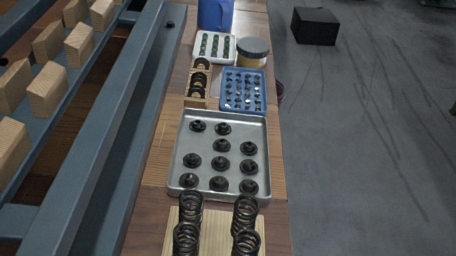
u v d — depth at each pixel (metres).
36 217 0.261
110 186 0.403
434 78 2.574
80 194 0.281
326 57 2.650
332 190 1.701
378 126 2.099
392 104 2.280
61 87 0.393
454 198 1.738
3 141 0.304
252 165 0.474
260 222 0.410
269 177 0.456
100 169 0.325
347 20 3.184
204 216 0.408
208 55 0.691
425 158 1.932
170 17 0.732
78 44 0.434
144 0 0.729
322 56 2.655
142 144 0.457
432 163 1.908
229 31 0.780
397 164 1.876
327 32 2.714
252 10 0.874
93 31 0.516
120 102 0.370
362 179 1.772
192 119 0.546
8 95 0.363
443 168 1.887
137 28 0.489
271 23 2.989
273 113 0.582
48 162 0.461
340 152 1.902
